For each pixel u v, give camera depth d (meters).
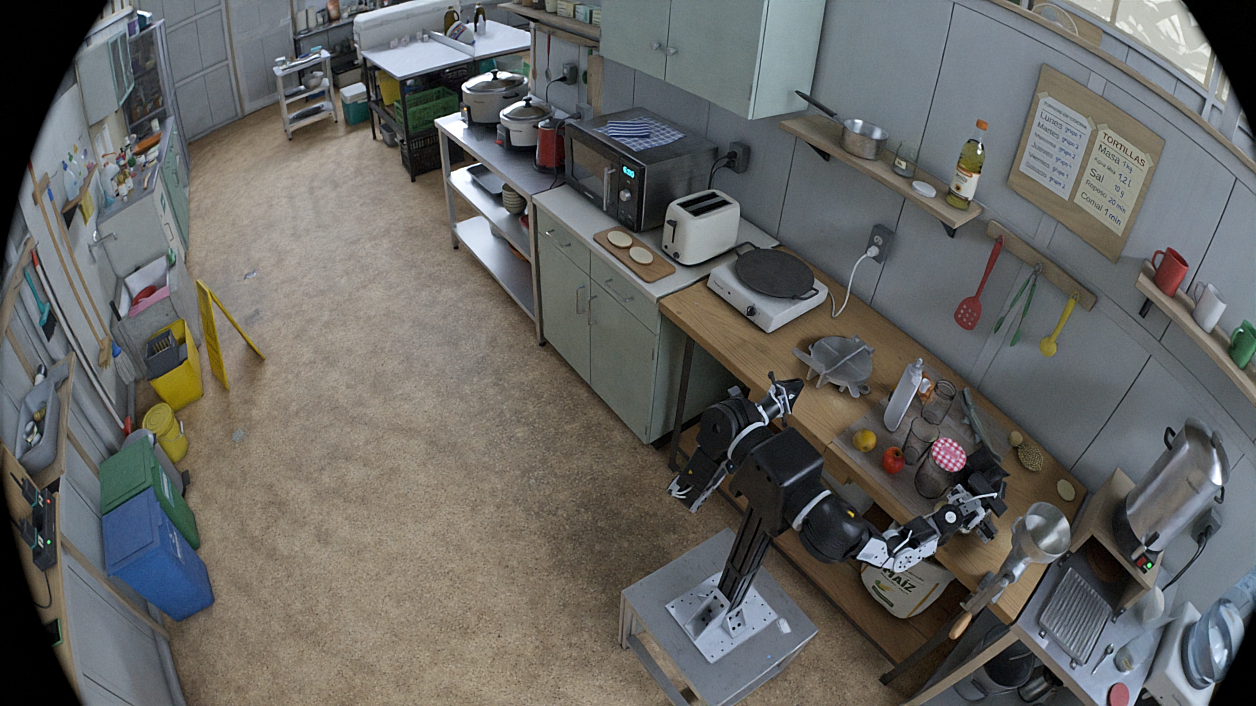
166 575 1.612
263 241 3.694
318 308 3.195
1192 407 1.099
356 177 4.339
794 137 2.000
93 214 2.333
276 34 5.351
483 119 2.855
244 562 2.050
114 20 2.768
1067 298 1.390
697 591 1.700
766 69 1.640
